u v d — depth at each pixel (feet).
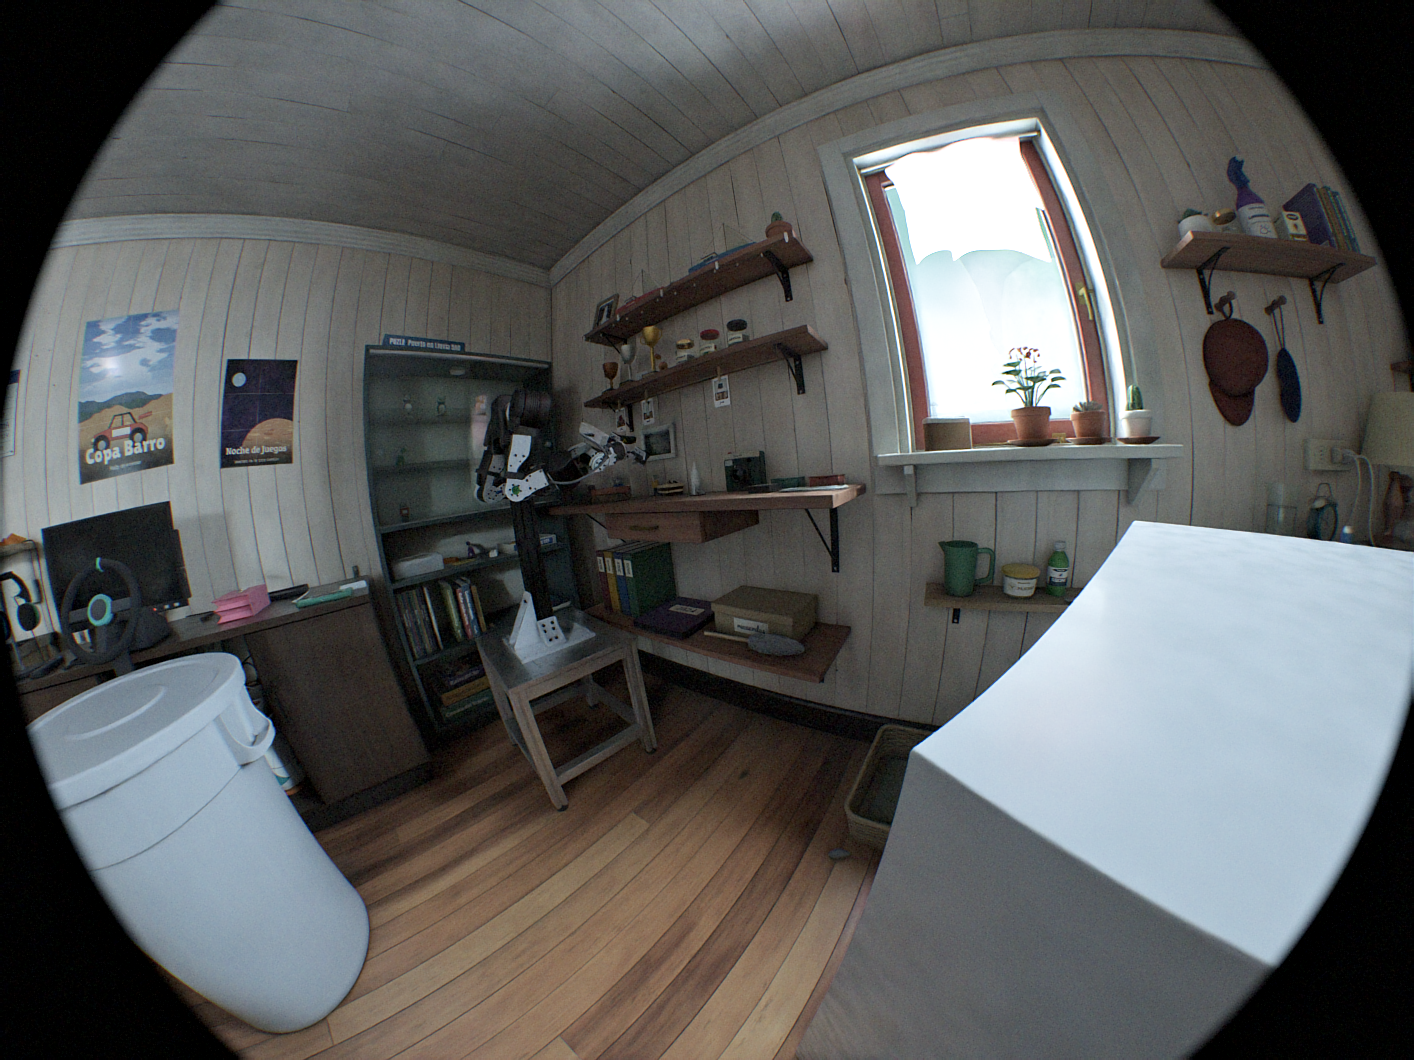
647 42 1.498
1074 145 1.109
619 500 3.808
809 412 3.200
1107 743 0.166
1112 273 1.364
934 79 1.540
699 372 3.478
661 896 1.770
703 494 3.347
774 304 3.183
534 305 5.261
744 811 2.593
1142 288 1.222
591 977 1.087
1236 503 1.009
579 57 1.527
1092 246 1.411
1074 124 1.011
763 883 1.844
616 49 1.522
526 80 1.621
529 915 1.474
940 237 2.074
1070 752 0.179
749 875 1.929
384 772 2.217
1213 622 0.212
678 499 3.052
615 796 2.821
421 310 3.694
